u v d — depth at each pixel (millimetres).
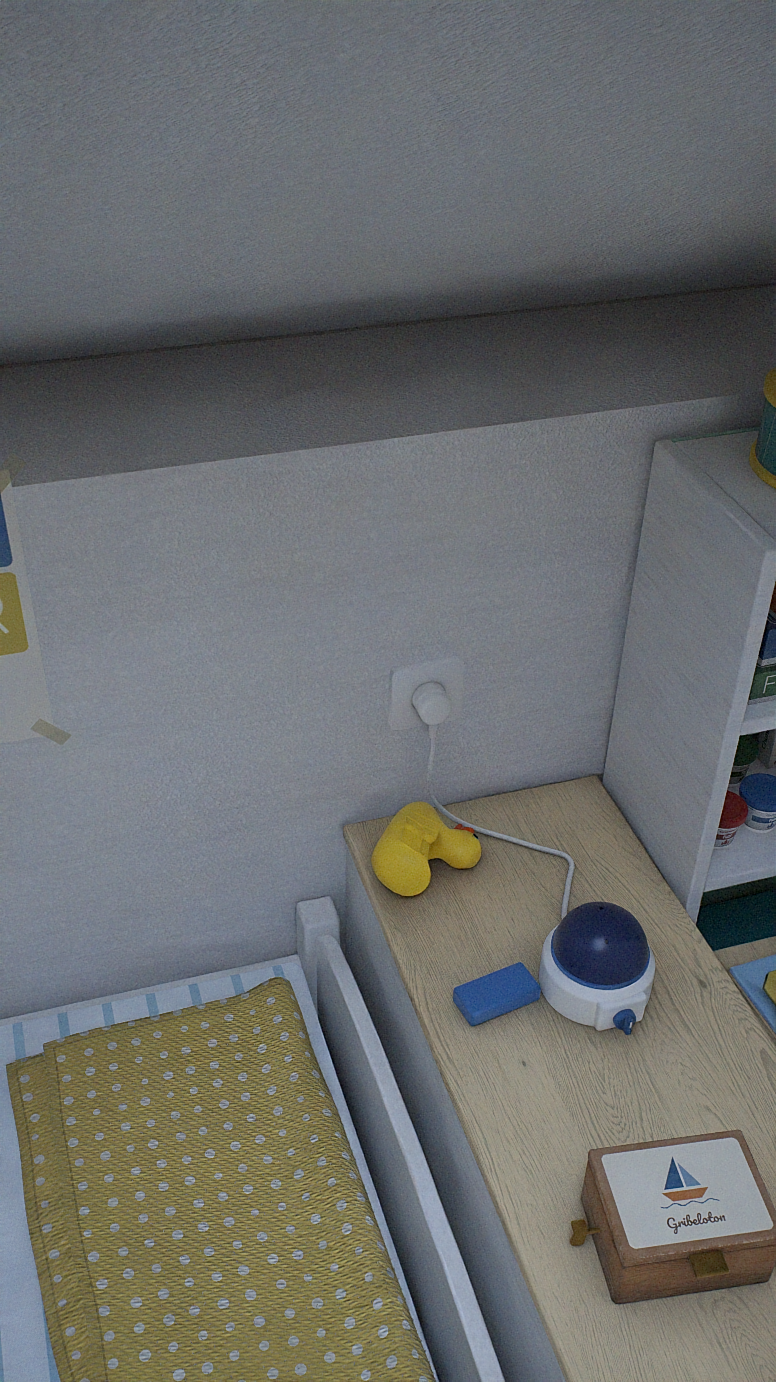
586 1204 1126
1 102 601
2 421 1273
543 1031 1289
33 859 1433
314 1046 1468
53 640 1277
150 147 700
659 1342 1048
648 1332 1055
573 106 736
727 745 1300
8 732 1324
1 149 668
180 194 804
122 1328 1193
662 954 1368
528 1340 1134
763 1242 1045
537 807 1545
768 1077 1249
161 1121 1367
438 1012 1305
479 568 1377
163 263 994
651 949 1318
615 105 745
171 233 901
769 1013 1371
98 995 1590
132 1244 1259
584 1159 1177
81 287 1040
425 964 1354
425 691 1427
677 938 1386
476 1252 1260
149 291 1095
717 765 1317
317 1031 1486
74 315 1156
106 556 1240
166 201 815
